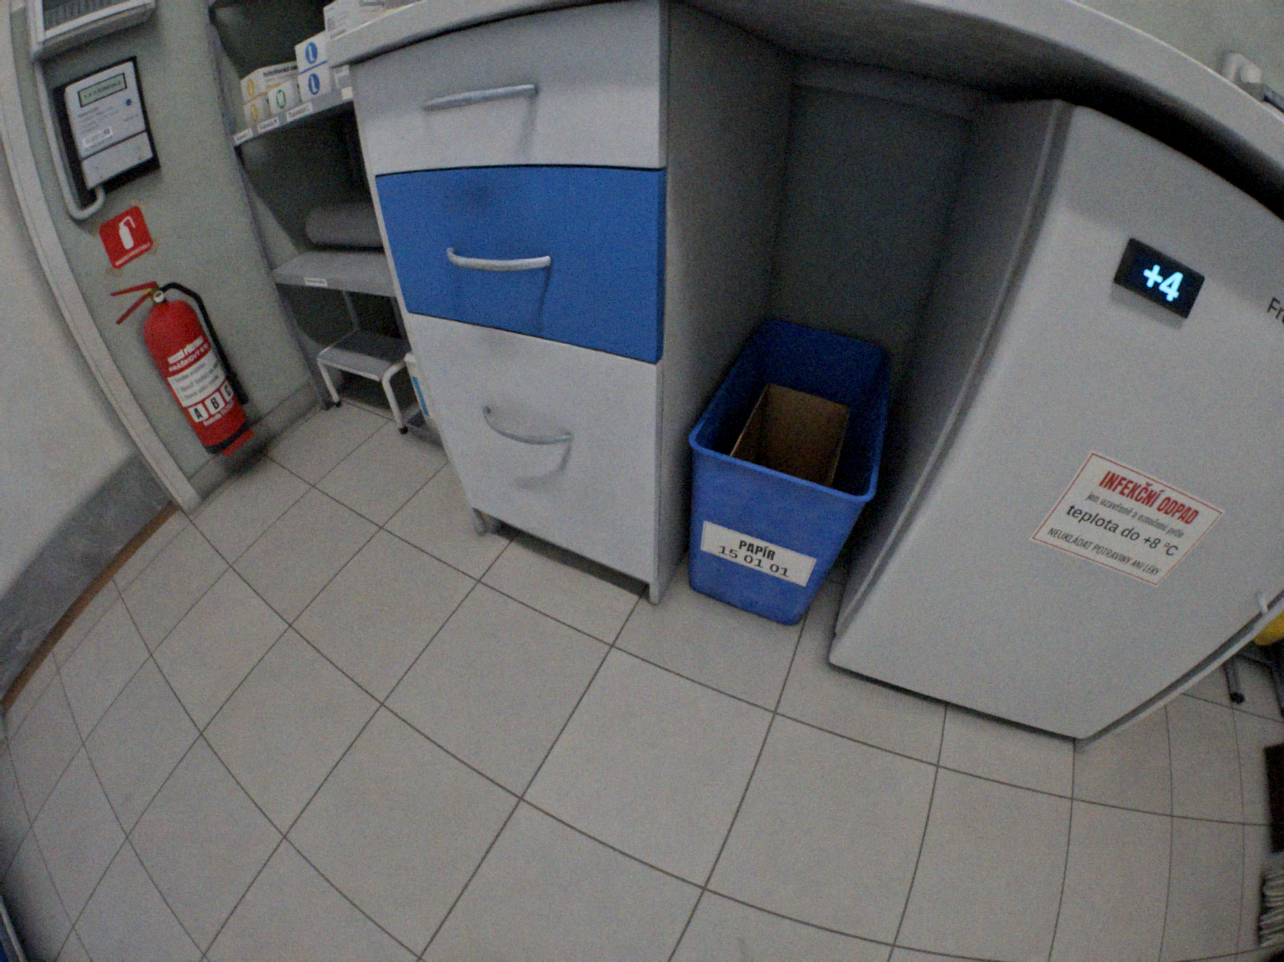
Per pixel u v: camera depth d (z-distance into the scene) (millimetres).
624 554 778
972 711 701
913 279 820
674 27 297
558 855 571
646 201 393
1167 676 424
